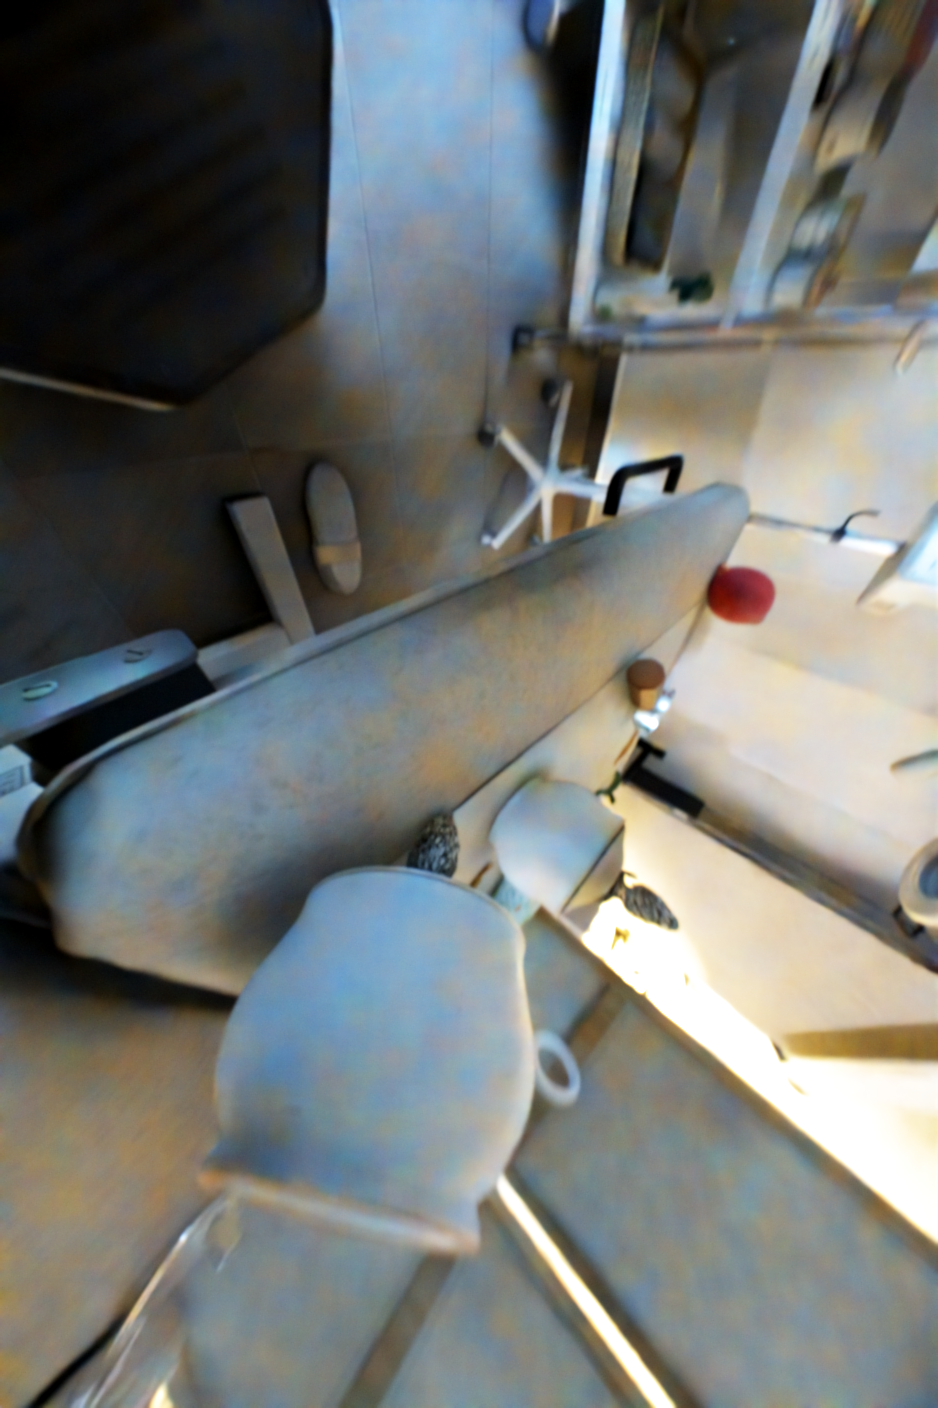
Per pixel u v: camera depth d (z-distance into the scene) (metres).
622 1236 0.540
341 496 0.711
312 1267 0.482
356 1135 0.071
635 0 0.486
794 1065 1.556
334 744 0.122
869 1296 0.439
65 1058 0.104
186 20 0.231
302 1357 0.417
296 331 0.551
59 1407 0.221
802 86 0.409
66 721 0.116
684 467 1.077
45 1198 0.117
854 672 1.043
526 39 0.543
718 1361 0.454
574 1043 0.670
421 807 0.172
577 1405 0.435
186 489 0.559
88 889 0.089
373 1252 0.509
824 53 0.387
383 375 0.676
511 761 0.236
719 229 0.773
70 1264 0.157
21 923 0.112
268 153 0.292
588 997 0.701
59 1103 0.104
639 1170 0.569
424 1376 0.428
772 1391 0.428
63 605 0.522
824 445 0.849
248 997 0.095
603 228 0.665
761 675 1.234
